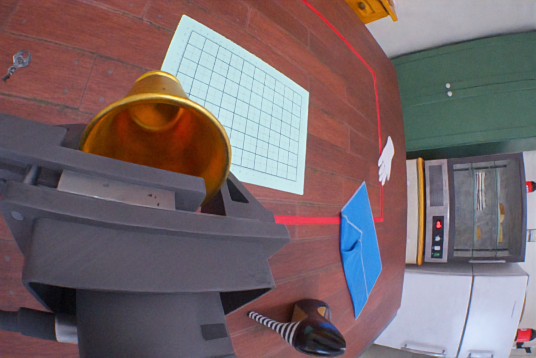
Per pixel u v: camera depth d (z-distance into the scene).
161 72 0.137
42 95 0.148
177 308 0.055
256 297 0.088
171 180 0.076
